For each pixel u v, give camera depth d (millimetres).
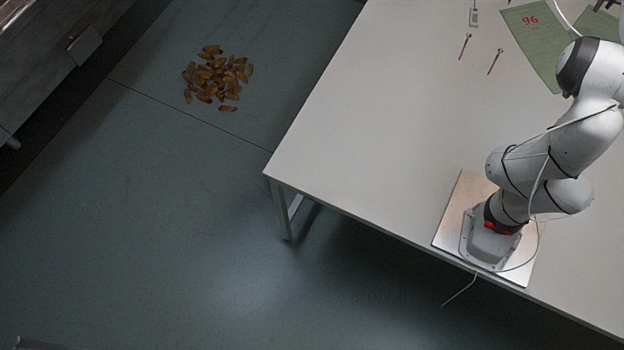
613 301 1357
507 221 1280
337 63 1756
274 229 2271
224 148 2475
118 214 2317
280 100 2607
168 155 2461
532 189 1108
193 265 2197
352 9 2901
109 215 2315
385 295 2123
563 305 1354
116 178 2405
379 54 1772
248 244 2239
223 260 2206
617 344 2019
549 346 2019
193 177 2402
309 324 2072
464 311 2088
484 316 2077
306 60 2729
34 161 2456
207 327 2073
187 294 2138
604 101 879
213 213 2312
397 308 2097
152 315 2099
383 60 1759
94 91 2651
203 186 2378
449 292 2125
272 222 2287
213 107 2592
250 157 2449
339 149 1592
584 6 1864
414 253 2208
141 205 2337
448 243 1423
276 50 2765
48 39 1926
